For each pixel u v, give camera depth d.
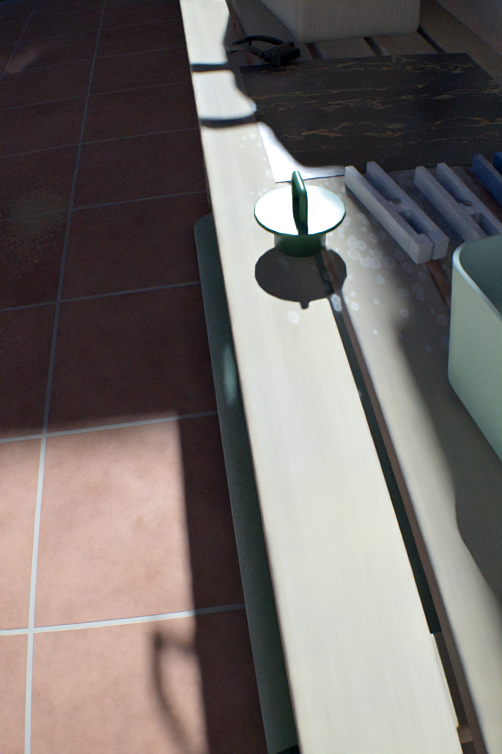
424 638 0.285
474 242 0.335
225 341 0.976
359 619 0.293
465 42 0.769
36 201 1.389
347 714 0.264
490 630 0.285
